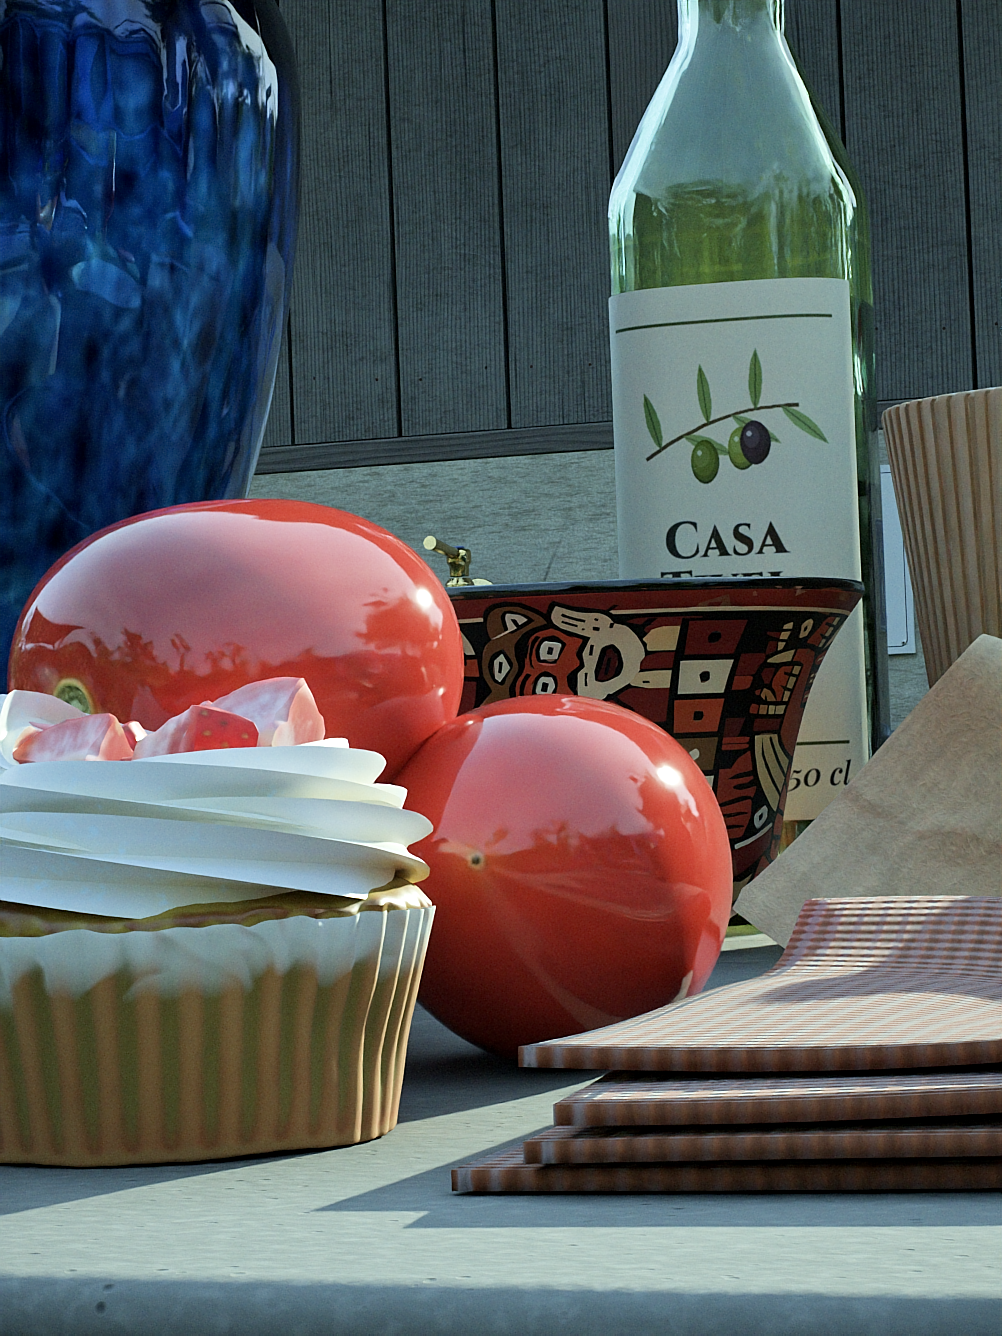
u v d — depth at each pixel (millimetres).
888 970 448
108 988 370
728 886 474
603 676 671
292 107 783
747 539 793
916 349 3560
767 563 791
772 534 791
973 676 580
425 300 3763
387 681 448
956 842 578
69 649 436
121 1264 303
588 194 3694
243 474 784
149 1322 293
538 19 3717
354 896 381
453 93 3753
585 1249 301
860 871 578
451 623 468
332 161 3804
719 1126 341
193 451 750
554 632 666
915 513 689
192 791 378
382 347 3780
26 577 718
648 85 3670
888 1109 330
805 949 460
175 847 373
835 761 790
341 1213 331
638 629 667
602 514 3685
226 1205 340
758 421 792
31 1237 323
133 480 733
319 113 3810
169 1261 304
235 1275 295
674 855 452
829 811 585
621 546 811
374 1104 389
